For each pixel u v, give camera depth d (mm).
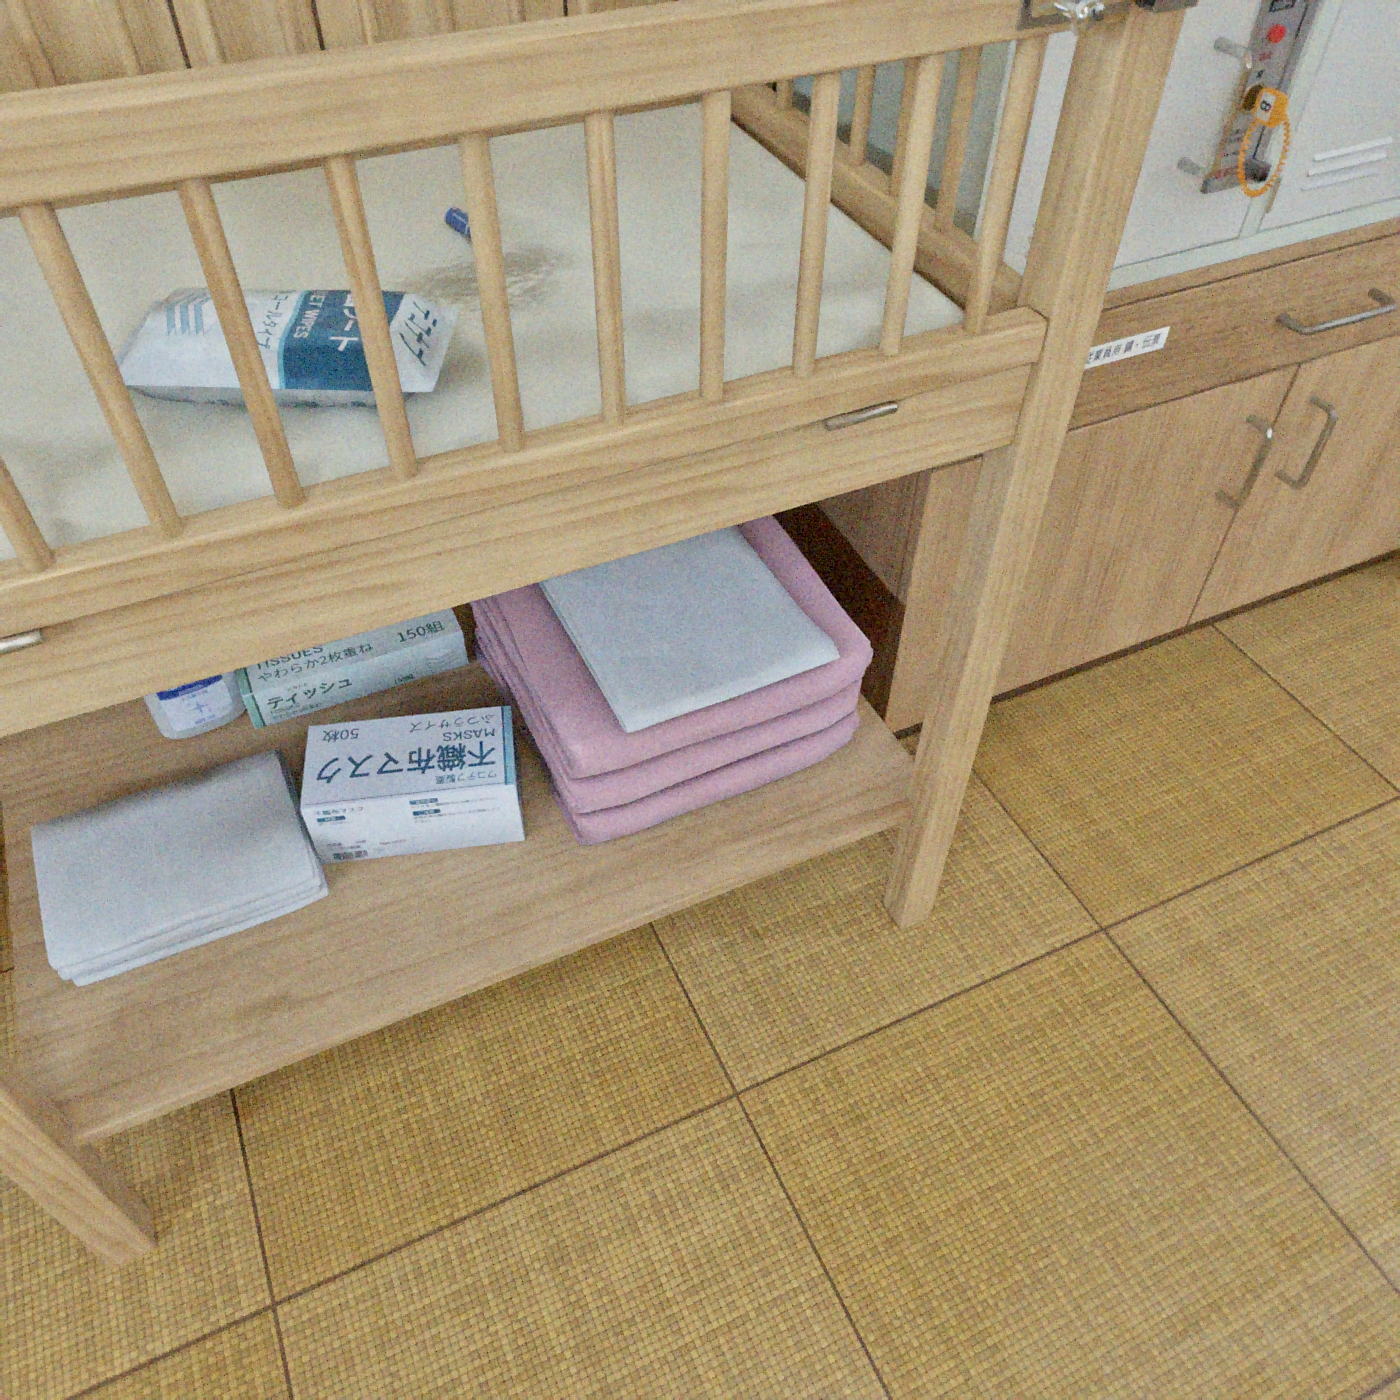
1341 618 1628
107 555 579
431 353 718
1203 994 1228
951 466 1105
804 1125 1128
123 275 832
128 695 644
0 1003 1213
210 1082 950
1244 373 1199
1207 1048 1187
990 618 941
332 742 1088
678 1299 1022
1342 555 1557
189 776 1109
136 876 1028
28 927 1049
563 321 794
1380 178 1088
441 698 1244
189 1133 1120
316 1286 1029
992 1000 1221
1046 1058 1178
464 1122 1128
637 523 719
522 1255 1046
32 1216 1068
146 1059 964
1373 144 1051
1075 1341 1002
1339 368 1265
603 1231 1060
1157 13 605
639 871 1094
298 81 471
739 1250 1050
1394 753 1458
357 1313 1013
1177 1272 1041
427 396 730
